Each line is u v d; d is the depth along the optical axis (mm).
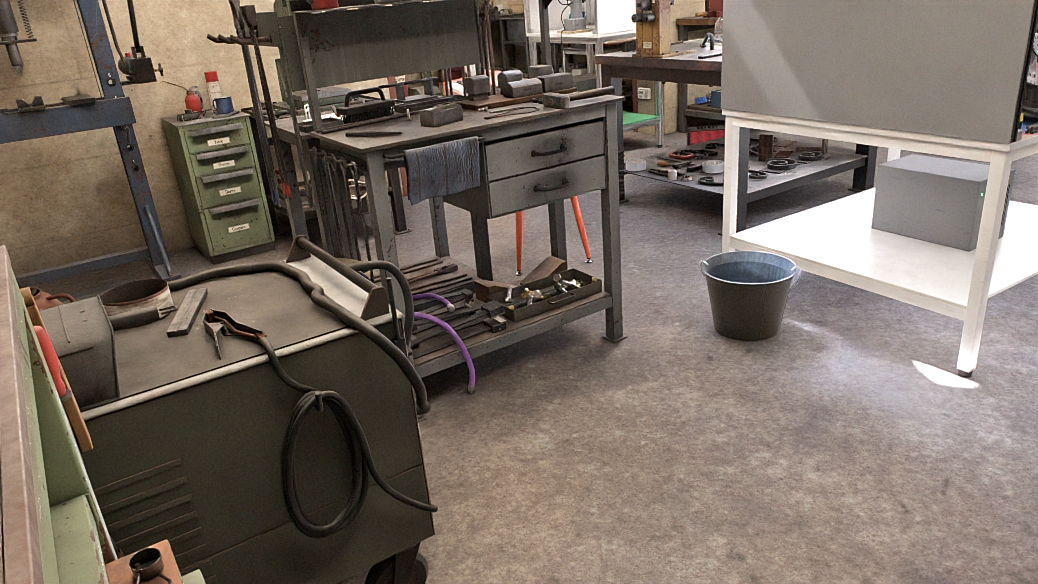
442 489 1995
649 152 5433
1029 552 1624
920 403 2185
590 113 2364
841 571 1618
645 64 3756
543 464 2061
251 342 1303
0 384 529
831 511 1794
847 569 1622
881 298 2859
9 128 3227
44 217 3771
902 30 2153
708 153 4296
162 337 1354
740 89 2707
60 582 789
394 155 1991
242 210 3871
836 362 2442
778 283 2509
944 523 1726
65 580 792
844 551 1671
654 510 1849
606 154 2452
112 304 1388
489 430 2239
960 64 2044
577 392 2401
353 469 1391
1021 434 2010
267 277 1603
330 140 2131
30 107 3255
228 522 1299
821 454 2001
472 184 2134
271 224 3975
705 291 3055
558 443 2148
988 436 2014
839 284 3011
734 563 1665
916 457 1957
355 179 2016
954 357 2410
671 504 1865
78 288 3716
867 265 2575
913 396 2222
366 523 1464
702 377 2423
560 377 2499
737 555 1687
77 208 3840
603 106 2384
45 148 3691
